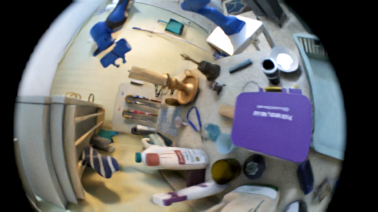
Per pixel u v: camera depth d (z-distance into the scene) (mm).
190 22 906
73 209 126
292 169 154
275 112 144
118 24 212
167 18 812
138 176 495
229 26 382
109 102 796
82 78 590
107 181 363
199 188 278
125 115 860
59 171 126
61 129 132
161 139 807
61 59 324
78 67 525
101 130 657
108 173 258
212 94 461
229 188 328
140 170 561
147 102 966
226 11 1182
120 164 555
